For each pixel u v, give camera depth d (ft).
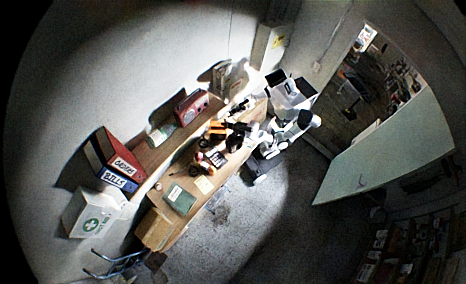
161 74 2.057
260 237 6.186
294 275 5.613
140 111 2.156
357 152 5.891
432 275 1.539
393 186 6.188
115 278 3.130
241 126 3.303
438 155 1.654
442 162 3.141
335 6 2.925
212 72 3.163
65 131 0.946
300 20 4.037
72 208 1.256
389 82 14.361
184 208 3.804
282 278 5.497
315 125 3.466
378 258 5.227
